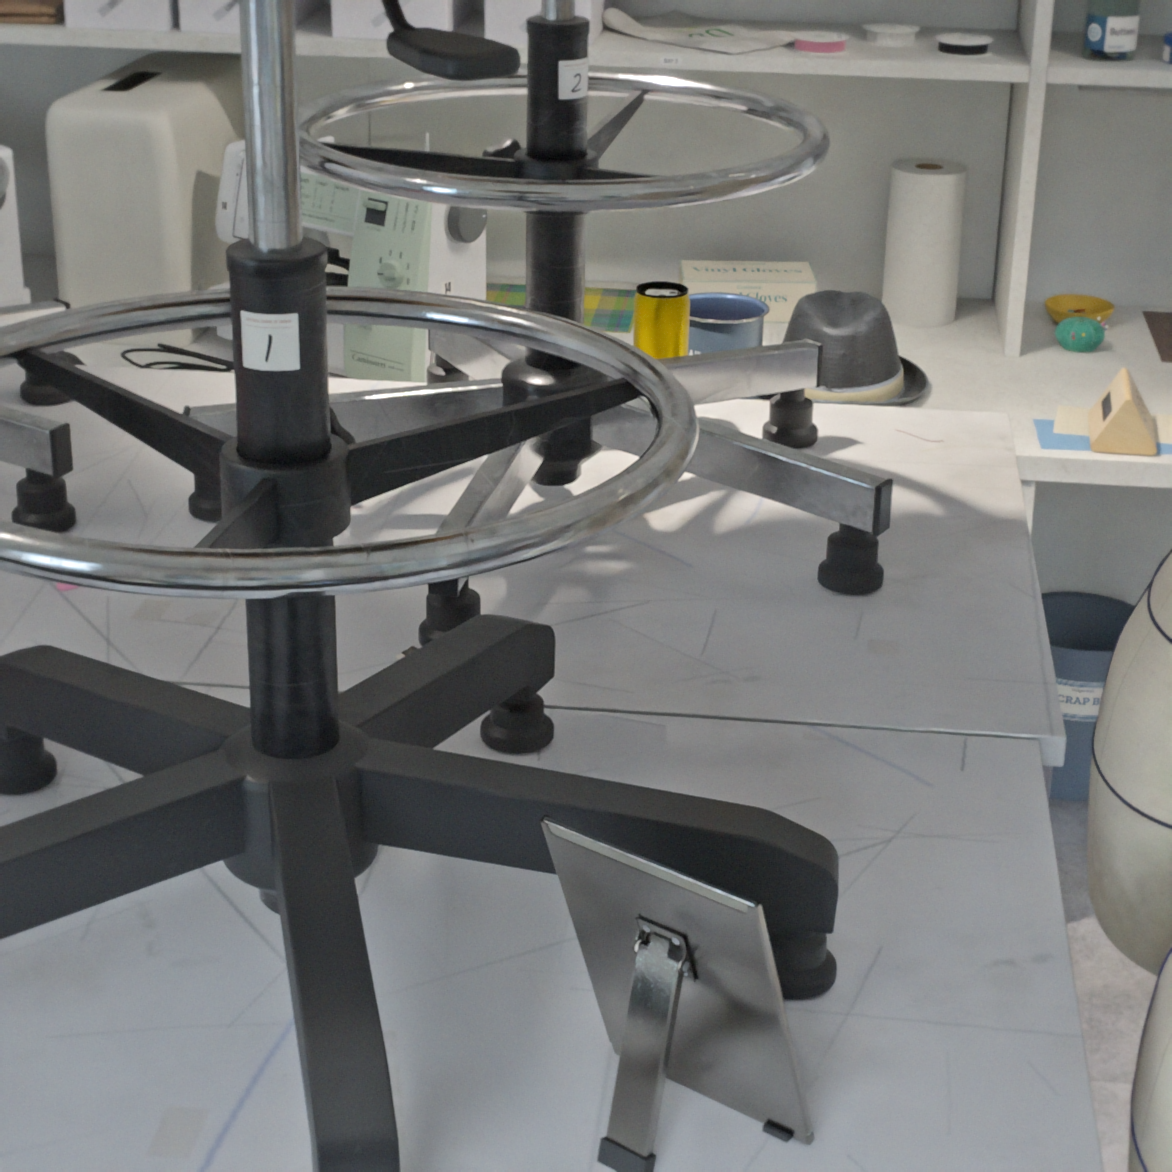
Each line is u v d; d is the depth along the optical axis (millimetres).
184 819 1261
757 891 1286
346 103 1945
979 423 2227
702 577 1868
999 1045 1271
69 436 1909
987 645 1756
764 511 2004
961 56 3163
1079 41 3292
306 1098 1099
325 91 3524
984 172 3462
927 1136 1195
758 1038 1143
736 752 1587
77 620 1770
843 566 1833
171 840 1262
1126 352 3303
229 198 3170
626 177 1807
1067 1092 1232
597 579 1860
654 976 1138
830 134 3465
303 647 1253
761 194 3513
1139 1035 3014
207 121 3274
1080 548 3708
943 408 3062
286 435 1202
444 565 1041
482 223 3043
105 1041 1260
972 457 2138
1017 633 1777
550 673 1584
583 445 1936
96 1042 1259
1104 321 3443
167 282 3208
